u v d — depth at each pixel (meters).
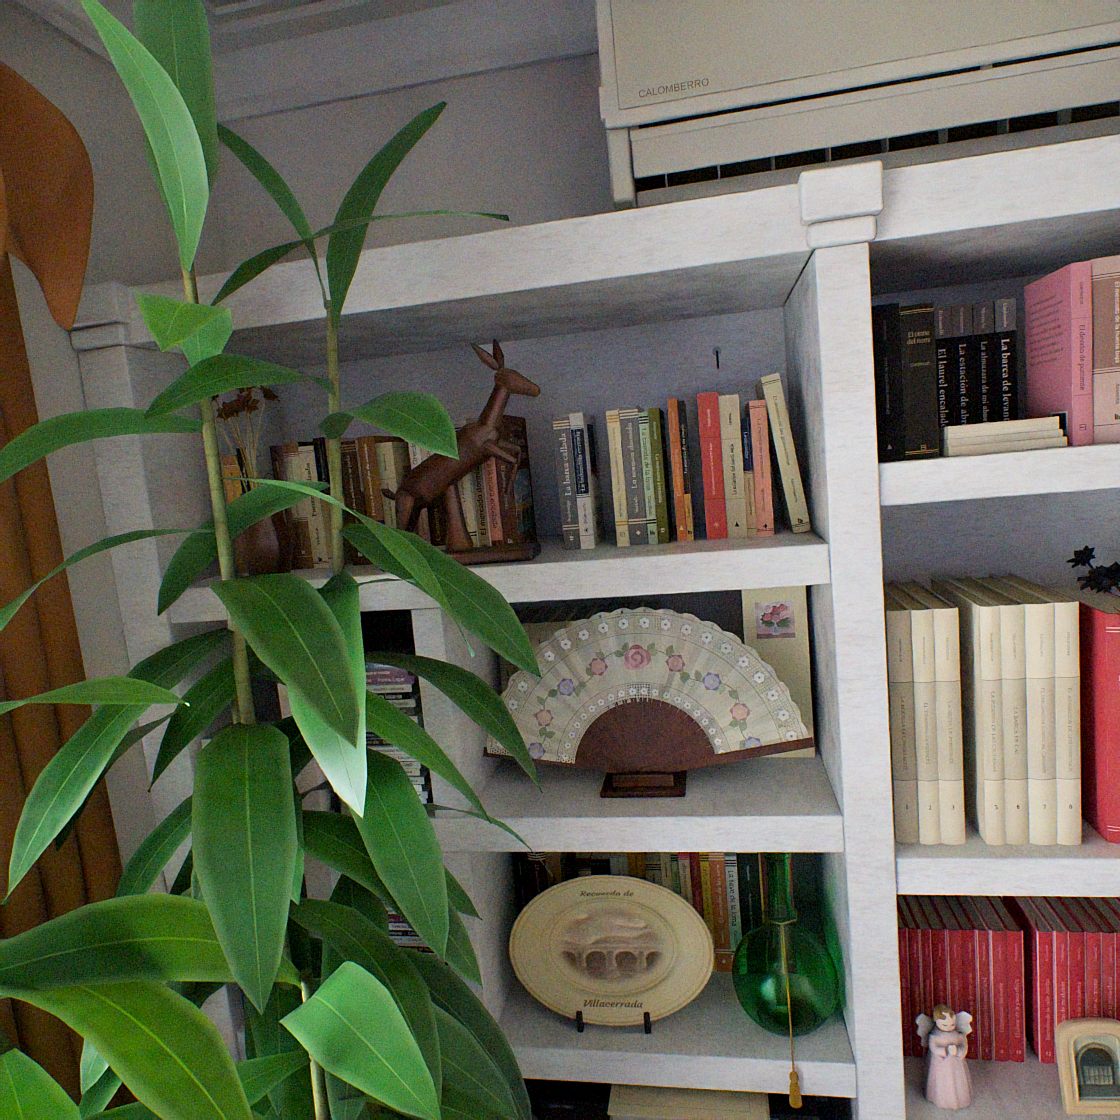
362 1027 0.522
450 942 0.702
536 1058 1.038
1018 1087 1.001
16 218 0.690
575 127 1.208
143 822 1.068
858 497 0.861
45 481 0.755
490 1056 0.810
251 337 1.029
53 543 0.759
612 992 1.071
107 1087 0.672
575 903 1.091
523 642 0.787
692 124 1.003
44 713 0.733
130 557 1.036
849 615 0.880
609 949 1.083
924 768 0.926
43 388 0.955
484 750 1.096
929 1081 0.989
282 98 1.271
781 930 1.002
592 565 0.931
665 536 1.027
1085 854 0.885
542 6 1.159
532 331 1.191
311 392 1.341
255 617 0.596
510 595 0.955
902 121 0.953
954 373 0.975
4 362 0.721
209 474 0.692
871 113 0.958
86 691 0.456
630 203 1.042
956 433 0.871
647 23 0.981
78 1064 0.758
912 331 0.864
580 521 1.047
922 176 0.811
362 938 0.697
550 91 1.207
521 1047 1.041
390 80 1.236
